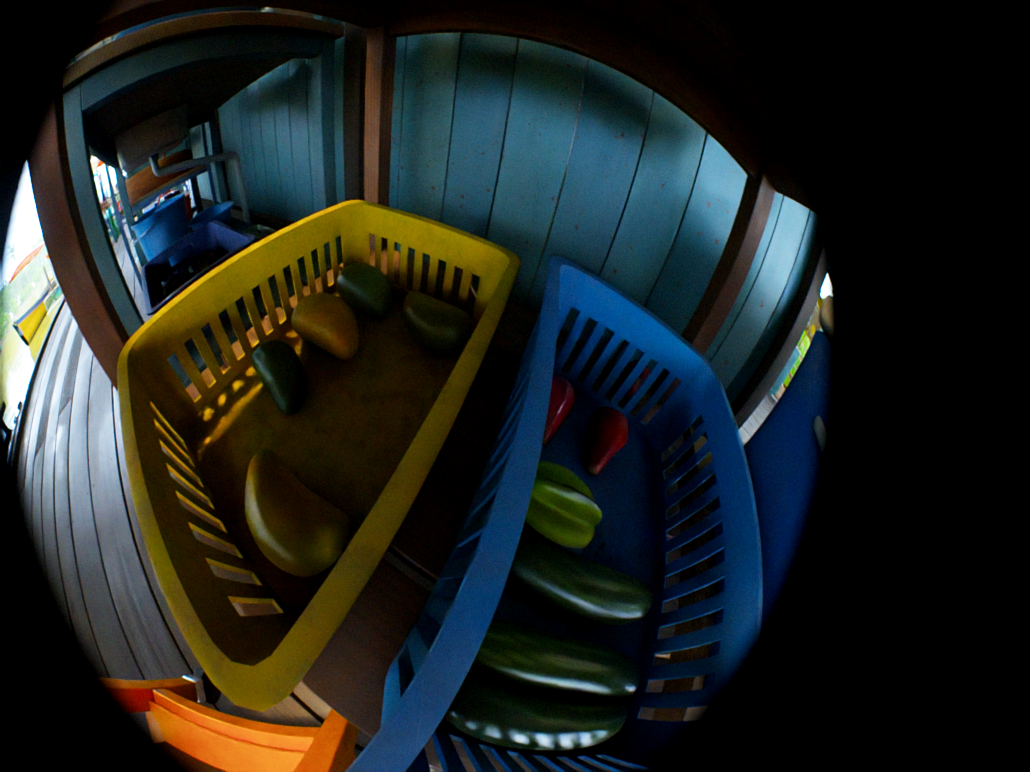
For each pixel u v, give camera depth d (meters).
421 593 0.159
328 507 0.157
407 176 0.590
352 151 0.583
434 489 0.222
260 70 0.405
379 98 0.337
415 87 0.443
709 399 0.147
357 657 0.118
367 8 0.207
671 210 0.270
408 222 0.330
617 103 0.245
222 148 1.010
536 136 0.380
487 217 0.537
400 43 0.387
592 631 0.115
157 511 0.066
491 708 0.070
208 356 0.224
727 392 0.277
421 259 0.351
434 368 0.318
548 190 0.425
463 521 0.203
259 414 0.245
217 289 0.212
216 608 0.059
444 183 0.549
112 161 0.245
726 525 0.063
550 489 0.165
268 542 0.125
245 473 0.199
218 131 0.924
